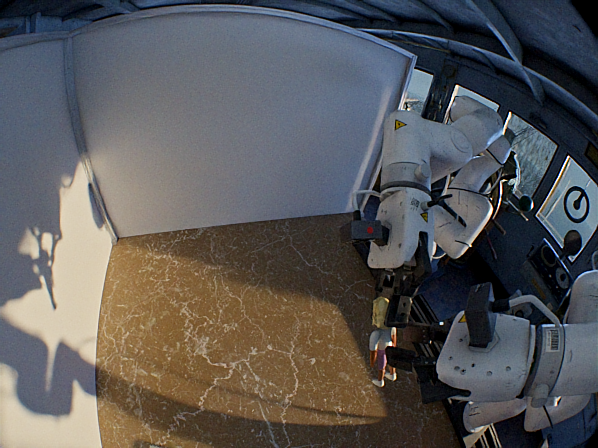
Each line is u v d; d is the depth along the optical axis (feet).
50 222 1.170
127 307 1.915
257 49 1.607
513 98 4.444
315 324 2.113
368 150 2.763
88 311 1.578
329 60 1.823
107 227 2.298
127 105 1.577
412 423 1.372
